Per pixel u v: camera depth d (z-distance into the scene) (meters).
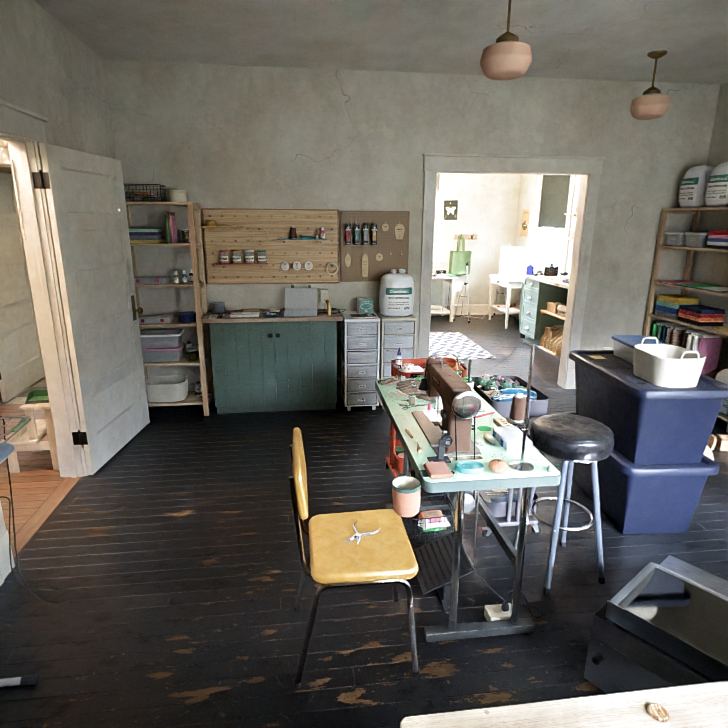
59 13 3.077
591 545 2.693
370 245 4.595
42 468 3.487
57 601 2.281
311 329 4.329
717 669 1.637
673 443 2.641
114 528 2.819
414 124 4.375
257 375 4.375
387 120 4.340
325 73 4.190
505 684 1.885
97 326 3.419
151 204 3.955
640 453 2.653
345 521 2.079
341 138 4.333
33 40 2.881
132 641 2.068
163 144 4.181
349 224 4.483
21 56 2.747
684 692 0.833
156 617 2.192
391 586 2.385
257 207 4.395
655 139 4.658
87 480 3.331
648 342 3.027
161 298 4.494
